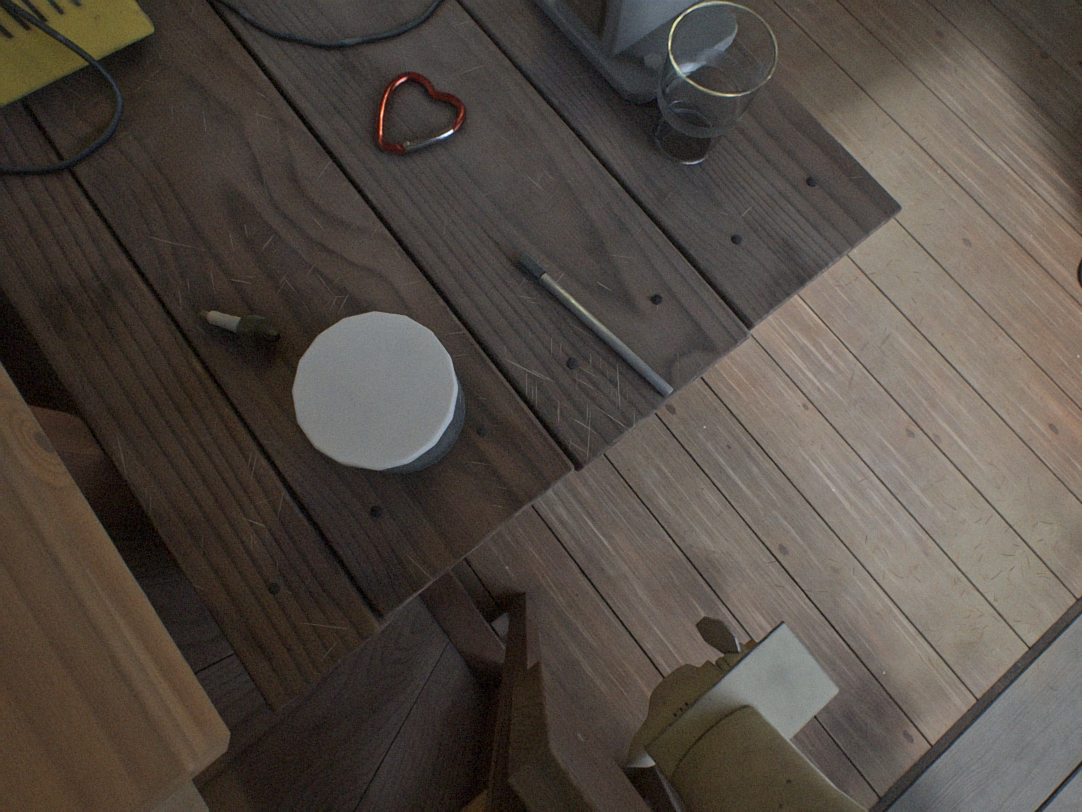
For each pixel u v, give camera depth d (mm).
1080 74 1550
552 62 458
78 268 410
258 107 442
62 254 412
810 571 1255
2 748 115
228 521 376
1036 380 1362
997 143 1497
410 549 376
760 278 423
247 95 444
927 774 1176
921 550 1271
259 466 384
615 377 404
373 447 313
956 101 1521
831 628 1231
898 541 1274
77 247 414
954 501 1296
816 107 1506
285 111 442
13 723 116
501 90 451
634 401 401
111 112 438
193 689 130
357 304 410
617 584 1238
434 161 436
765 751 595
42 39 403
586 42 446
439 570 373
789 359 1357
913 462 1312
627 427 397
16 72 410
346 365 322
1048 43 1569
